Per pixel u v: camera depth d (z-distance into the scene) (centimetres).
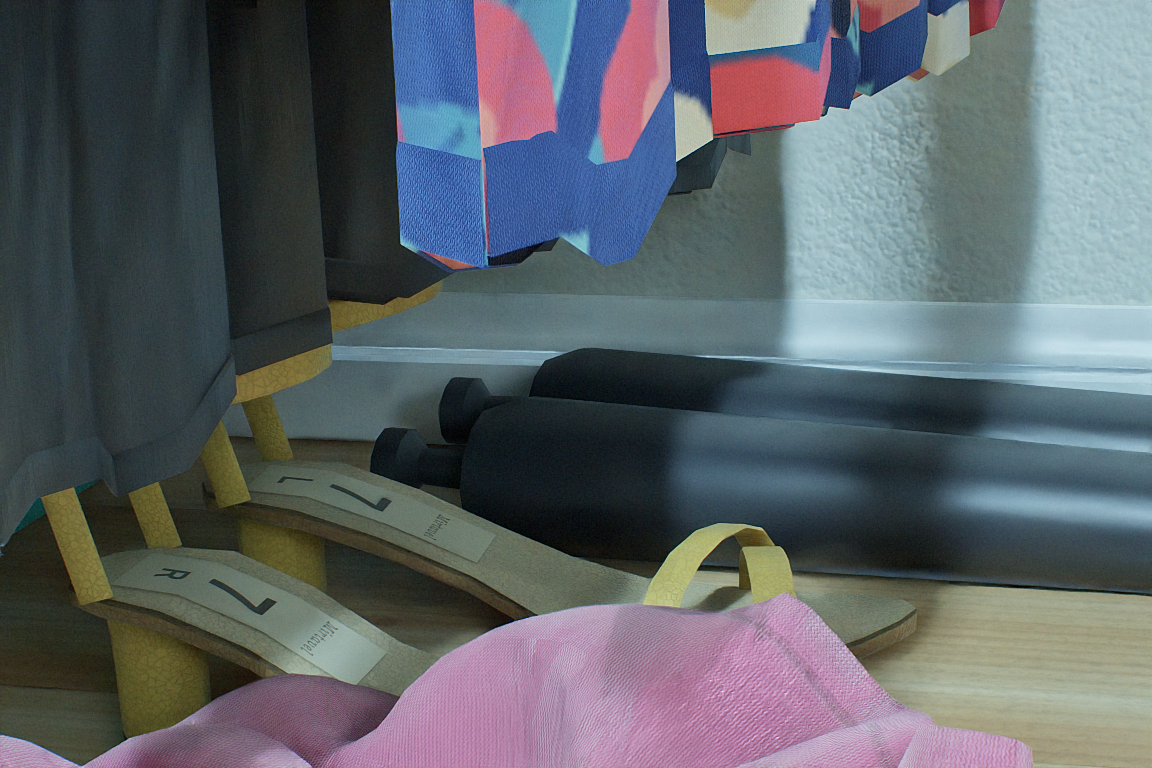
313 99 61.0
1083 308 97.3
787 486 86.1
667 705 55.1
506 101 40.4
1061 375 98.0
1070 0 94.6
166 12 47.6
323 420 108.0
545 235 41.6
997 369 98.8
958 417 92.4
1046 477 84.3
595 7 42.8
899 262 99.3
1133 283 96.7
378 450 92.4
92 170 46.9
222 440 81.1
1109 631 81.3
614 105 43.5
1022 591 85.5
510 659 59.7
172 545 77.1
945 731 48.1
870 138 98.4
